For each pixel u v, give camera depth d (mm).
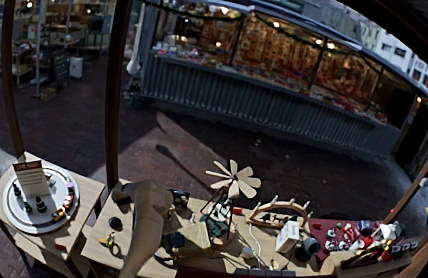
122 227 1095
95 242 957
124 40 947
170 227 1187
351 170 3887
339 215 2730
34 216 987
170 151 3188
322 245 1242
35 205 1053
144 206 526
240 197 2727
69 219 1096
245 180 1037
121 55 973
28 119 2859
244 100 4367
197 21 3839
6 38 883
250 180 1041
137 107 4004
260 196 2812
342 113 4283
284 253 1165
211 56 4259
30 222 938
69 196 1170
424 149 3690
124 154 2885
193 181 2788
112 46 926
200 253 967
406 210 3020
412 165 4210
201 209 1271
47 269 1257
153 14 3656
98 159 2663
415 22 671
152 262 966
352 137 4551
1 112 2742
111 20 6343
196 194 2610
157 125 3679
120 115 3669
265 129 4466
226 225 1225
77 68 4340
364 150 4673
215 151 3444
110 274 1124
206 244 959
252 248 1170
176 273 860
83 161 2549
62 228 1030
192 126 3910
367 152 4711
